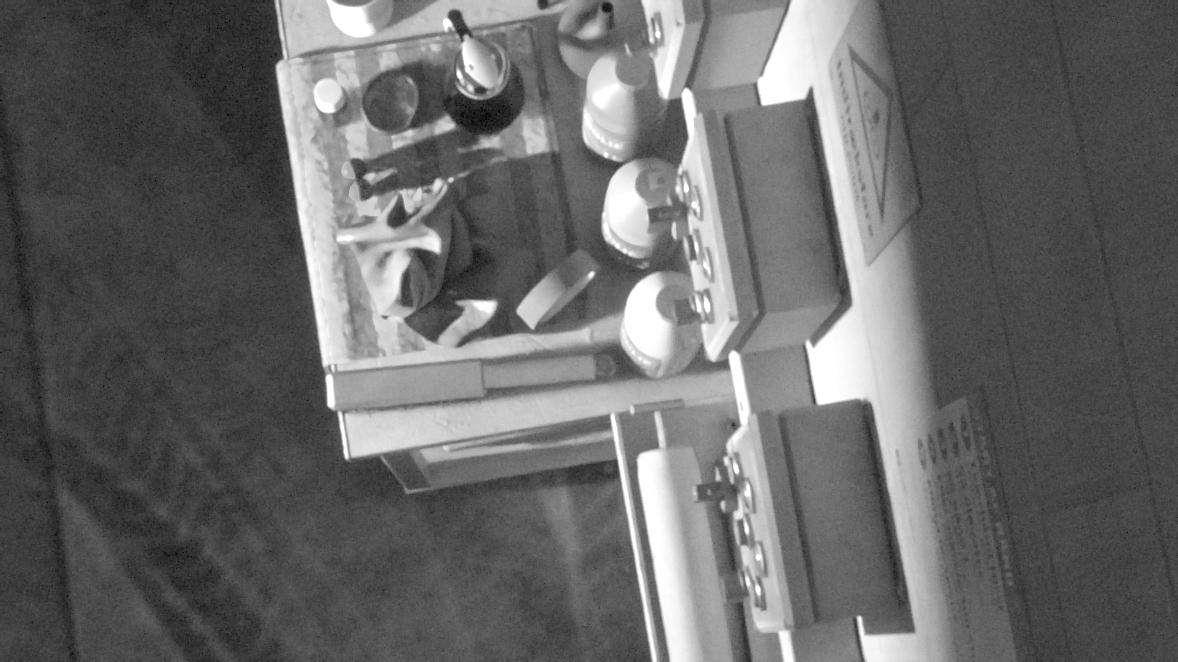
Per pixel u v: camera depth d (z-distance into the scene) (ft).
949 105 3.861
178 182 10.420
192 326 10.320
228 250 10.377
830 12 4.864
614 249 7.167
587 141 7.373
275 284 10.358
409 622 10.139
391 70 7.455
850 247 5.100
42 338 10.298
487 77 6.958
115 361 10.289
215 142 10.452
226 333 10.319
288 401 10.278
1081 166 3.108
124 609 10.121
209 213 10.401
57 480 10.202
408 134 7.439
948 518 4.423
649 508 6.913
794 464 5.194
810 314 5.399
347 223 7.391
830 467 5.195
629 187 6.727
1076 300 3.248
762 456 5.191
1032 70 3.283
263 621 10.126
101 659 10.086
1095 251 3.108
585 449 9.542
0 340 10.293
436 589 10.163
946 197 4.005
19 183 10.404
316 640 10.118
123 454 10.226
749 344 5.791
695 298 5.838
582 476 10.254
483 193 7.415
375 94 7.458
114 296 10.334
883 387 4.969
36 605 10.116
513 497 10.233
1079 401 3.324
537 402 7.329
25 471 10.205
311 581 10.157
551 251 7.391
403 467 8.374
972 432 4.067
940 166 4.013
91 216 10.388
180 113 10.470
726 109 6.154
